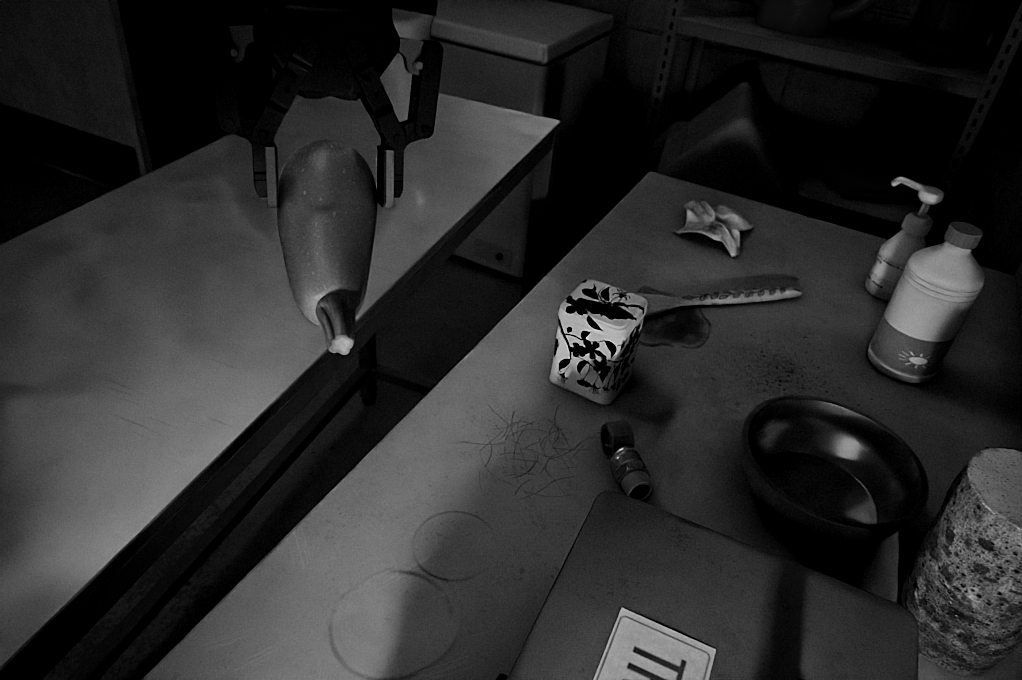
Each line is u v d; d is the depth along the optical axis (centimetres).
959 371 92.5
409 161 125.4
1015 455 55.5
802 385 87.2
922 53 201.2
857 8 208.9
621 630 44.8
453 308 251.3
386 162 47.1
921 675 58.4
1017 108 175.1
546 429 77.2
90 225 99.3
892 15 226.8
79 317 83.2
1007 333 100.8
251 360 79.9
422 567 62.3
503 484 70.5
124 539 60.5
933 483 76.0
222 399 74.7
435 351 231.4
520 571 62.8
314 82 44.0
